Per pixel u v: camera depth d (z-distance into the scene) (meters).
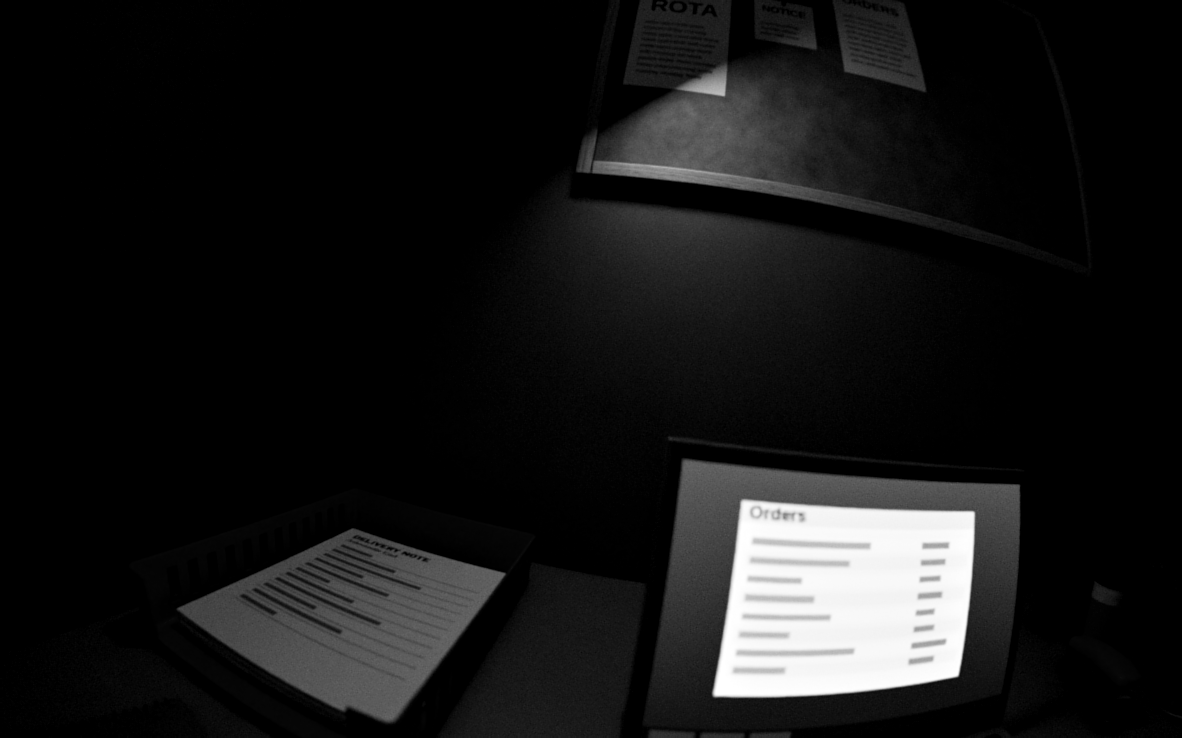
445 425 0.607
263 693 0.203
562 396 0.588
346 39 0.694
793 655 0.239
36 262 0.300
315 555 0.402
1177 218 0.434
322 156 0.673
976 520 0.263
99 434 0.436
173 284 0.578
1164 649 0.181
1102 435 0.463
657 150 0.579
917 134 0.531
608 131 0.590
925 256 0.535
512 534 0.511
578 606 0.465
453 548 0.515
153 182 0.490
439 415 0.609
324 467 0.631
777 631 0.246
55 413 0.351
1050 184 0.491
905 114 0.535
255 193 0.693
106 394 0.452
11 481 0.258
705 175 0.561
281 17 0.642
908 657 0.230
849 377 0.541
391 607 0.350
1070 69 0.495
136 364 0.513
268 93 0.690
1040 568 0.467
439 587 0.412
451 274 0.620
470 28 0.652
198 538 0.647
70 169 0.325
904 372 0.531
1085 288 0.485
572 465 0.581
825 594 0.253
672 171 0.567
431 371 0.615
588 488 0.576
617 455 0.574
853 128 0.545
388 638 0.302
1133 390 0.453
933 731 0.204
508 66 0.635
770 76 0.566
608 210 0.597
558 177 0.609
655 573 0.264
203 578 0.271
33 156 0.254
